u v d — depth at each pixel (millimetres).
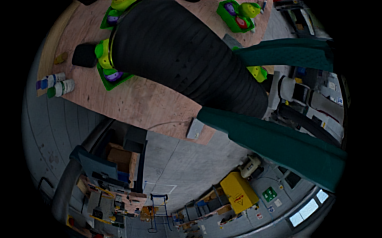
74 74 128
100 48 76
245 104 63
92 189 440
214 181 2559
